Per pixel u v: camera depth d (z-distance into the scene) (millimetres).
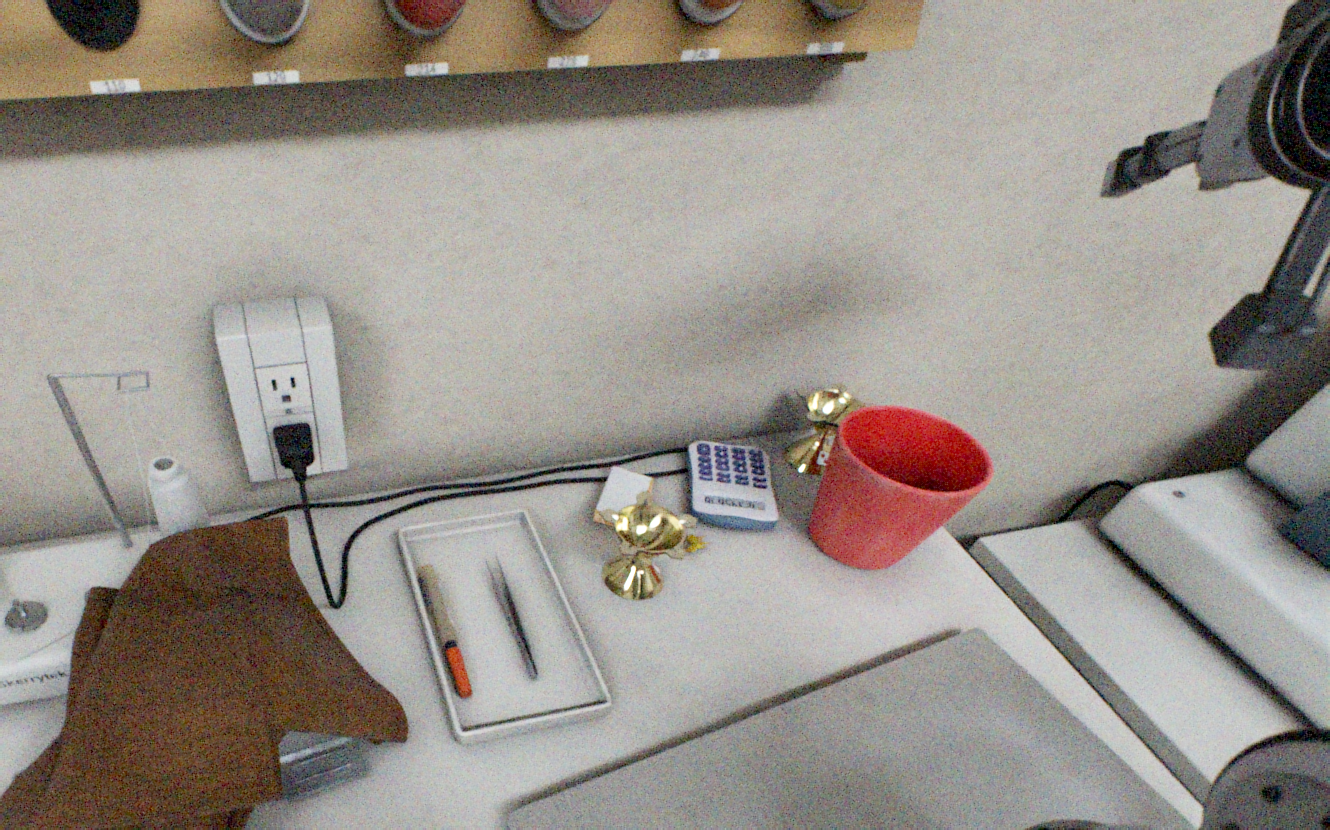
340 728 453
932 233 581
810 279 588
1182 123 557
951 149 530
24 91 342
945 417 759
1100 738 510
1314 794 221
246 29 342
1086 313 690
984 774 472
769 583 591
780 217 539
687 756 475
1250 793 239
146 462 574
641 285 556
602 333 581
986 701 506
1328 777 220
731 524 621
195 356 516
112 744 393
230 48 350
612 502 622
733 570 599
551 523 628
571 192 489
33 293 459
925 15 456
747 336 617
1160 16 491
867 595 586
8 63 335
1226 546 772
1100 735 512
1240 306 323
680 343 607
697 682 531
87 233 440
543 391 612
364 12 355
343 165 444
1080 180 575
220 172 431
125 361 507
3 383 498
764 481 645
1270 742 244
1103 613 817
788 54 408
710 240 540
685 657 545
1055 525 902
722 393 661
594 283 545
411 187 463
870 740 485
